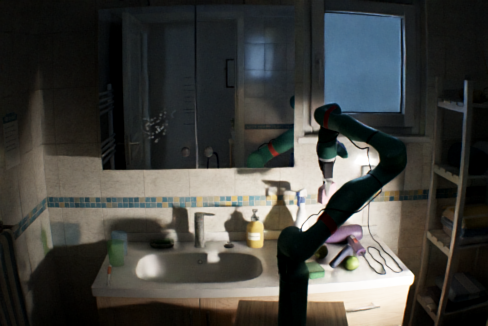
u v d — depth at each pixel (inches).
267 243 84.57
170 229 85.40
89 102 80.10
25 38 70.67
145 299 67.78
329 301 62.84
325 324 56.82
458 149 79.90
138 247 82.40
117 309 68.26
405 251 89.09
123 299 67.62
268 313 60.22
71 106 80.03
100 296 67.35
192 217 85.18
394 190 86.38
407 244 88.80
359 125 61.10
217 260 81.01
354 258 71.63
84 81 79.32
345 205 54.56
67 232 84.53
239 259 80.74
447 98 81.16
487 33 81.22
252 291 67.60
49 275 81.35
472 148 76.72
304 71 81.06
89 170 82.48
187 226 85.46
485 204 87.40
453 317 93.60
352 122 61.91
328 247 82.03
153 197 84.06
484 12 80.34
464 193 73.54
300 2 78.68
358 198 54.91
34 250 74.63
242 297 68.49
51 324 78.86
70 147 81.47
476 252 90.06
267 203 85.41
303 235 53.18
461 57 81.96
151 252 80.32
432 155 84.93
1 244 53.80
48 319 77.60
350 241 80.61
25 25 70.08
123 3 77.05
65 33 77.42
